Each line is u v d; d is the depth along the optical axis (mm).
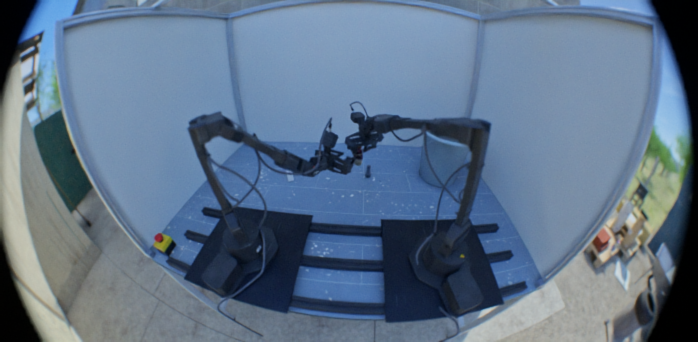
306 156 1181
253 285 468
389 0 793
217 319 965
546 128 488
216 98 983
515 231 629
